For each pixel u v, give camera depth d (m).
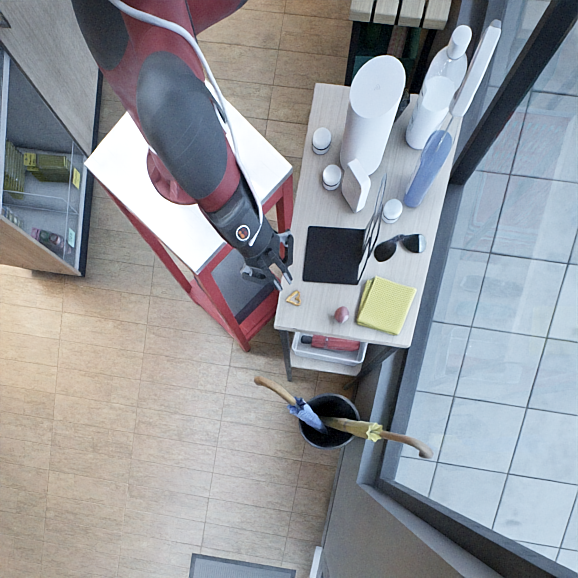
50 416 1.528
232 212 0.385
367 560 0.747
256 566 1.555
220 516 1.538
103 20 0.361
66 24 1.074
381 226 0.625
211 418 1.480
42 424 1.536
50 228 1.312
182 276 1.169
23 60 0.961
